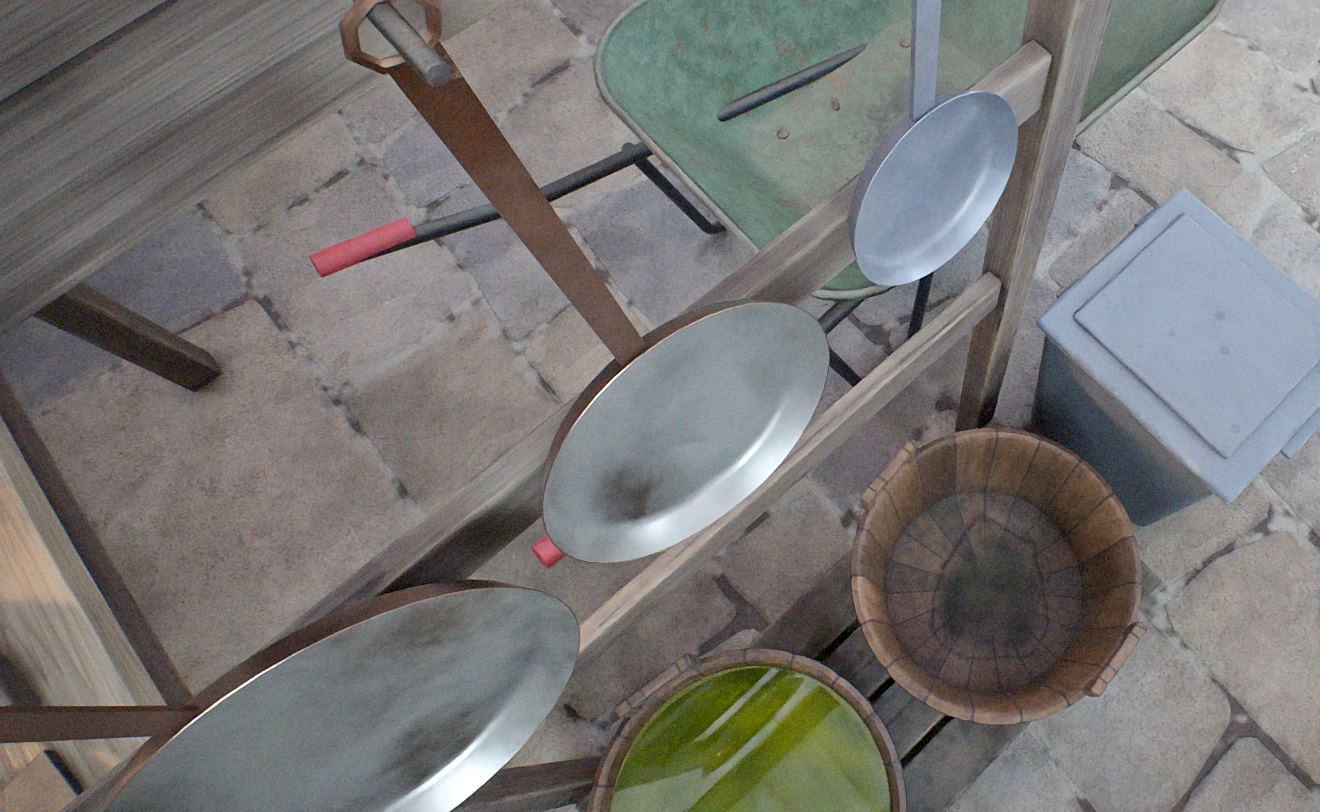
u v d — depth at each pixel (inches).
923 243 24.38
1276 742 60.49
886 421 67.84
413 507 64.58
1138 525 65.52
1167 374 49.55
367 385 67.68
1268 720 60.91
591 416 19.98
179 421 66.13
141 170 10.34
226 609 61.40
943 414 68.17
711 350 21.67
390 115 76.50
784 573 63.60
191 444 65.54
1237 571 64.47
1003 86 27.06
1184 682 61.67
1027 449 53.77
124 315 59.13
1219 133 78.18
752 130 61.31
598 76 51.15
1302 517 66.13
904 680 47.83
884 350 70.07
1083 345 50.37
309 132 75.63
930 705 47.58
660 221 73.40
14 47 8.56
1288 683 61.80
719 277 71.73
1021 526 59.87
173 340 63.49
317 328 69.25
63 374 67.21
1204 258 52.23
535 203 13.05
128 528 63.16
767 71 61.00
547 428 22.82
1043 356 55.79
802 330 23.22
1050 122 30.48
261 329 69.06
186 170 10.75
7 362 67.43
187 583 61.93
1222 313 50.99
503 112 77.04
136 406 66.44
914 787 55.35
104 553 39.89
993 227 39.10
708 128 58.52
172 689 37.20
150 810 18.09
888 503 52.94
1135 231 53.15
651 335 19.18
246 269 71.01
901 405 68.32
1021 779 59.15
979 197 24.54
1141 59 57.40
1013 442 53.36
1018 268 40.82
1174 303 51.13
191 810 19.02
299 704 19.58
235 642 60.64
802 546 64.34
